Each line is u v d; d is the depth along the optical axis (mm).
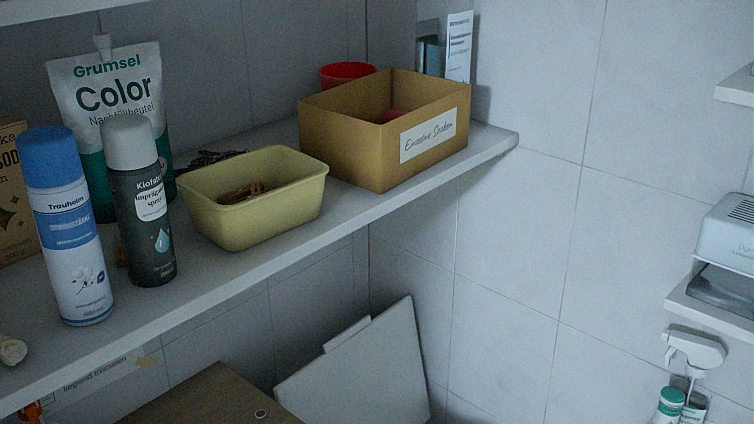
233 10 1163
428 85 1197
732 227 922
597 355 1314
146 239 787
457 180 1396
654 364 1235
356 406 1488
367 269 1690
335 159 1066
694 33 990
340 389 1444
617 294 1235
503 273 1402
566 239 1267
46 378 685
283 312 1507
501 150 1222
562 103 1173
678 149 1066
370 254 1671
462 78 1215
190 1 1097
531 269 1348
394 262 1621
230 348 1418
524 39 1179
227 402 1294
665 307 1008
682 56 1013
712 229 940
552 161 1228
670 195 1101
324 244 940
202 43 1138
